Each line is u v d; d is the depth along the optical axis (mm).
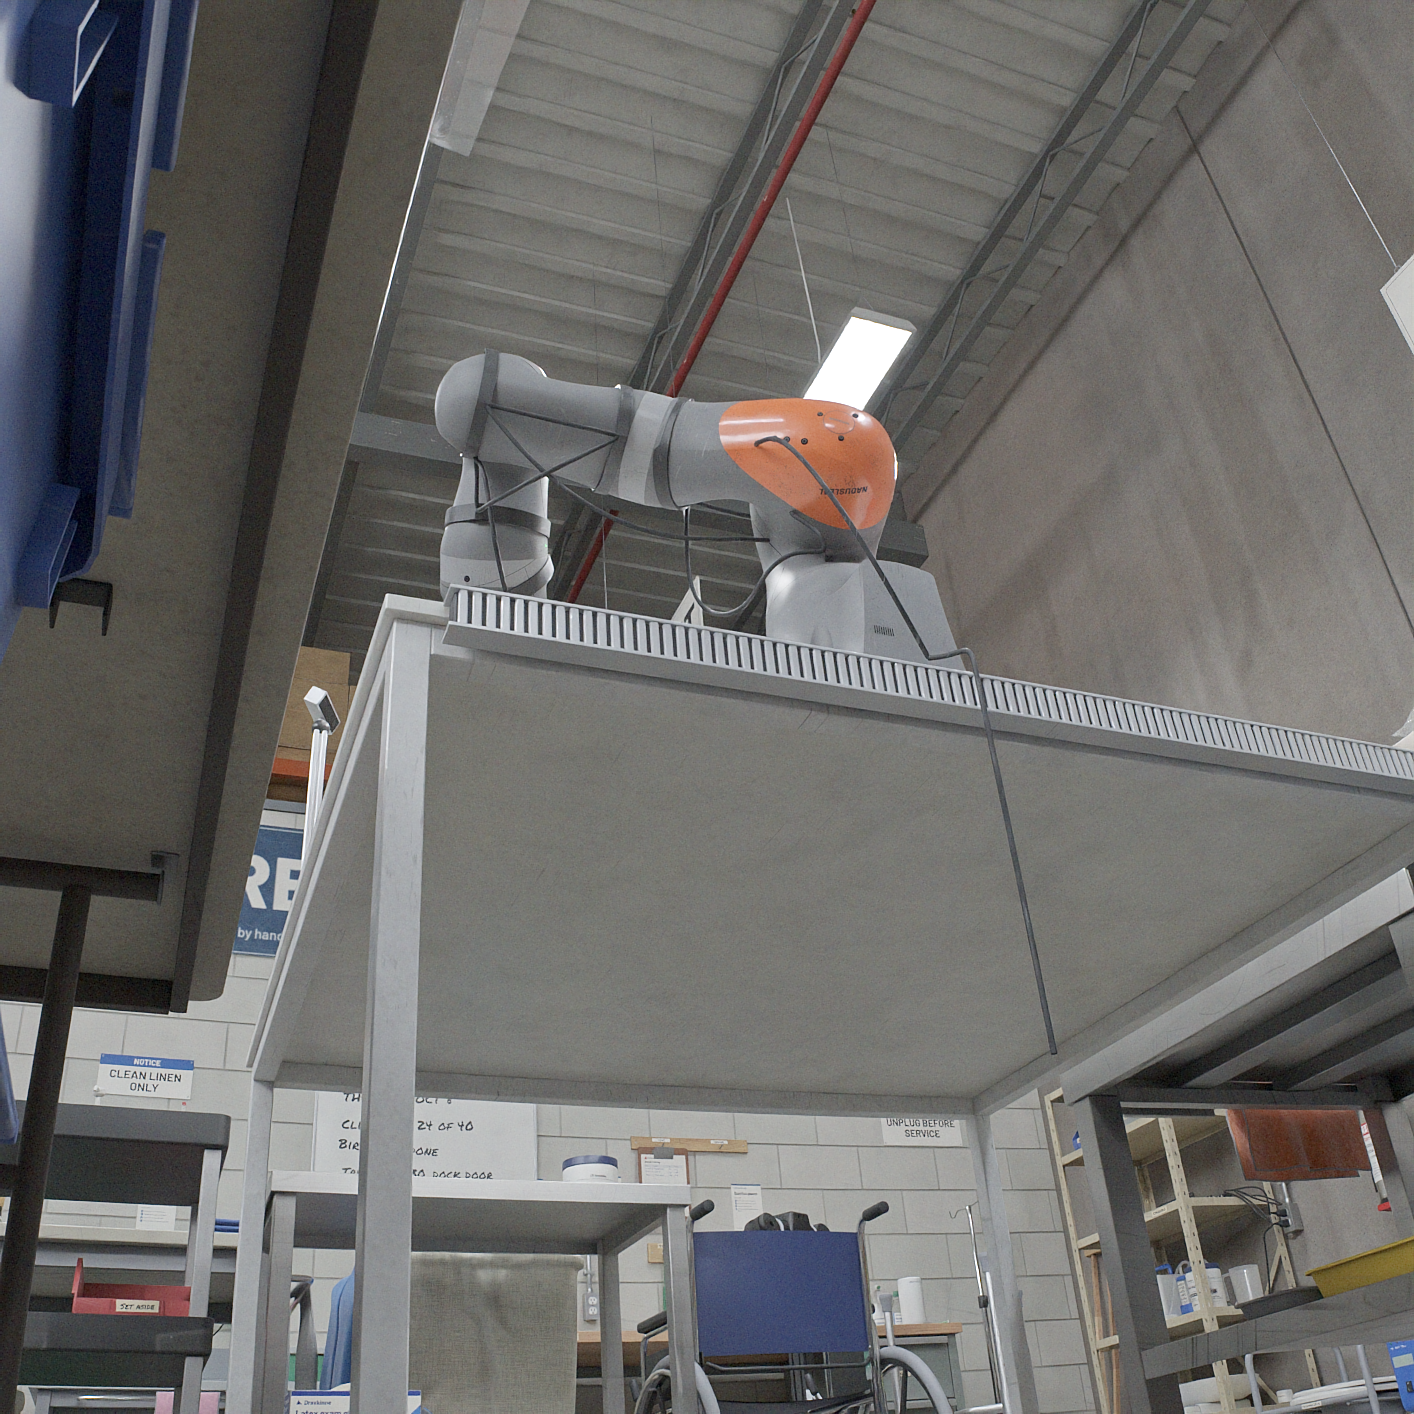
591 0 6128
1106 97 6759
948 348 7741
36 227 423
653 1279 5604
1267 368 5934
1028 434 7753
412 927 1059
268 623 931
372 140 629
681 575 9743
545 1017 2045
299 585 900
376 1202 938
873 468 1598
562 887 1680
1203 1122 5476
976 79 6639
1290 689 5557
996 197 7248
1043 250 7525
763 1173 6034
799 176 7024
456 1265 3157
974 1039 2276
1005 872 1736
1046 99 6715
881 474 1608
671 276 7564
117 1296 2401
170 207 649
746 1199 5939
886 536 8621
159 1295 2428
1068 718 1391
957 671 1367
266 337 723
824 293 7739
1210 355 6318
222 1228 3029
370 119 620
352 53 557
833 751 1454
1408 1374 3935
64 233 467
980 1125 2538
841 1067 2345
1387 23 5452
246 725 1034
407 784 1124
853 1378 3528
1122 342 7002
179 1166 2339
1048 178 7161
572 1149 5787
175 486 812
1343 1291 1862
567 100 6595
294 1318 5032
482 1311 3125
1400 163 5310
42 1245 2870
